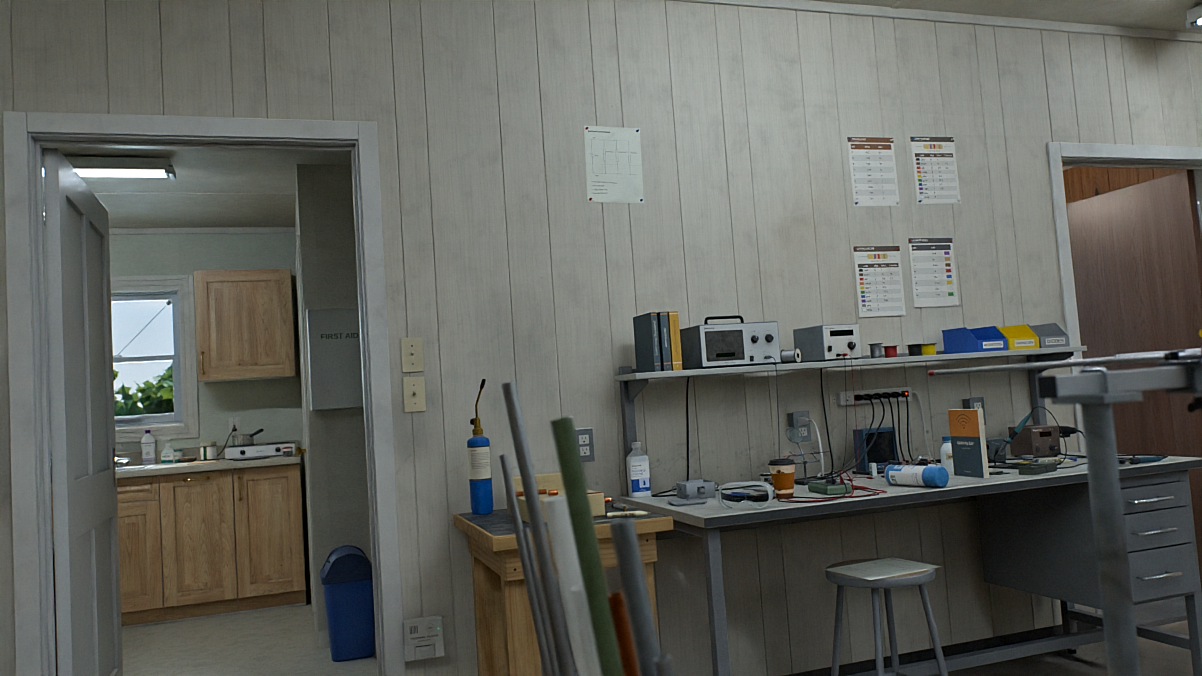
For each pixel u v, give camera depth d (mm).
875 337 3594
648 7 3408
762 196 3490
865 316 3583
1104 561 1099
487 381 3094
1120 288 4768
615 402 3234
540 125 3233
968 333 3486
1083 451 3853
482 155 3157
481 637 2916
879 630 2722
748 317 3426
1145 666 3448
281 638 4814
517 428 1201
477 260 3119
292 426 6193
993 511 3467
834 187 3595
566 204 3238
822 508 2658
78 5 2798
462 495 3034
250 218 5929
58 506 2772
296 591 5627
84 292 3223
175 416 6033
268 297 5922
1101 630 3340
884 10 3723
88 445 3186
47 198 2836
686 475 3292
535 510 1198
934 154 3759
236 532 5490
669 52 3419
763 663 3322
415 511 2982
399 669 2910
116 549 3582
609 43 3345
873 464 3292
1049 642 3256
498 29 3216
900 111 3726
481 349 3097
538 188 3211
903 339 3634
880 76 3710
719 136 3454
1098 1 3824
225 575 5451
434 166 3101
